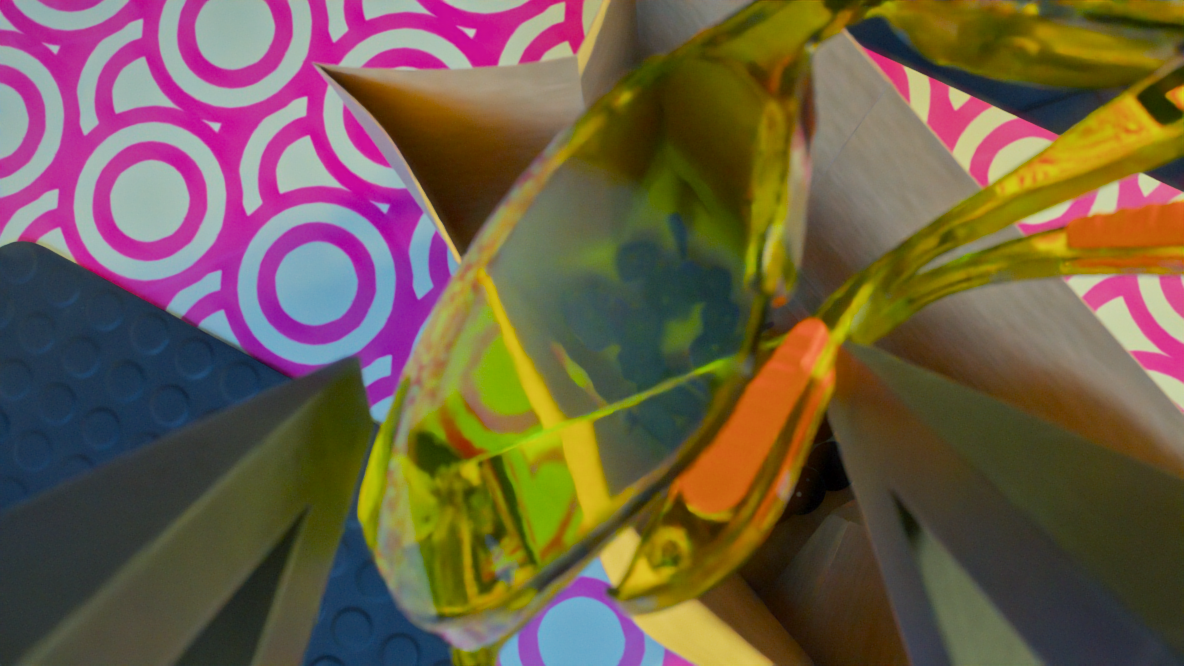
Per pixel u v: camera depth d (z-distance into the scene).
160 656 0.070
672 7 0.294
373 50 0.549
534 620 0.527
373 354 0.540
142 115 0.556
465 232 0.397
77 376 0.548
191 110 0.554
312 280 0.545
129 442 0.544
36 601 0.062
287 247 0.546
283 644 0.092
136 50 0.559
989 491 0.073
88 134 0.558
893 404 0.092
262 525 0.086
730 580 0.307
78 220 0.556
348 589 0.531
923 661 0.090
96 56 0.560
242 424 0.090
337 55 0.550
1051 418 0.268
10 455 0.548
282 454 0.090
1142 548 0.063
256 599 0.090
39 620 0.060
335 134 0.548
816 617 0.405
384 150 0.236
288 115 0.550
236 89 0.553
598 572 0.526
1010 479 0.073
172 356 0.545
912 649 0.093
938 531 0.084
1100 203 0.517
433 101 0.229
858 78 0.210
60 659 0.059
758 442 0.104
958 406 0.087
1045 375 0.246
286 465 0.091
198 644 0.088
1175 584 0.059
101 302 0.549
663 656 0.521
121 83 0.558
